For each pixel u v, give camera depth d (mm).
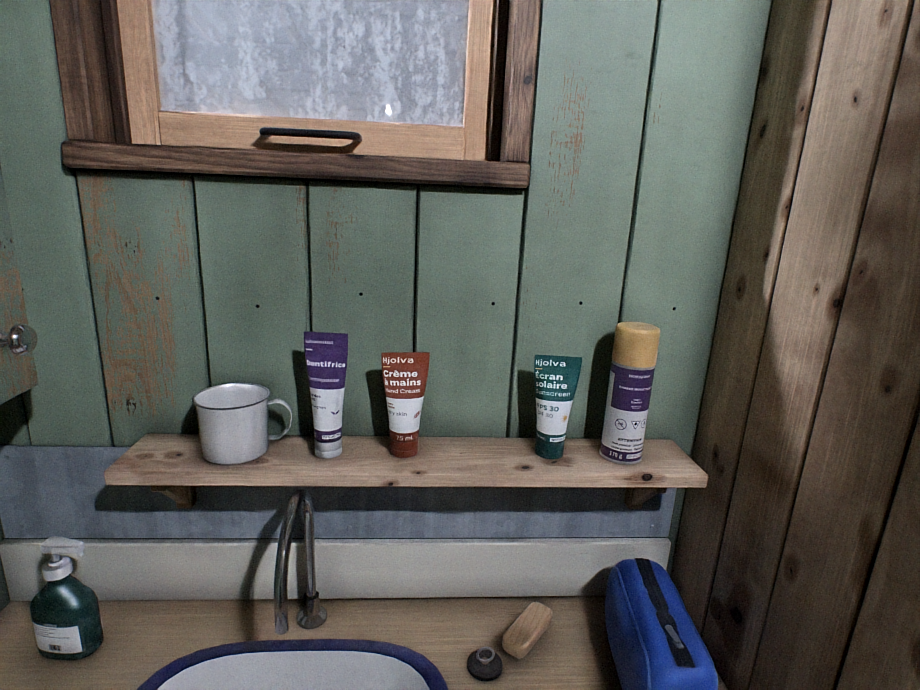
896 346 475
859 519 509
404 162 660
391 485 679
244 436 669
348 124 721
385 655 730
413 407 702
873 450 496
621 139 689
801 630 581
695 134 693
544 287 735
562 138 684
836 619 533
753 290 679
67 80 625
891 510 475
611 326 757
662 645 620
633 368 689
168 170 647
